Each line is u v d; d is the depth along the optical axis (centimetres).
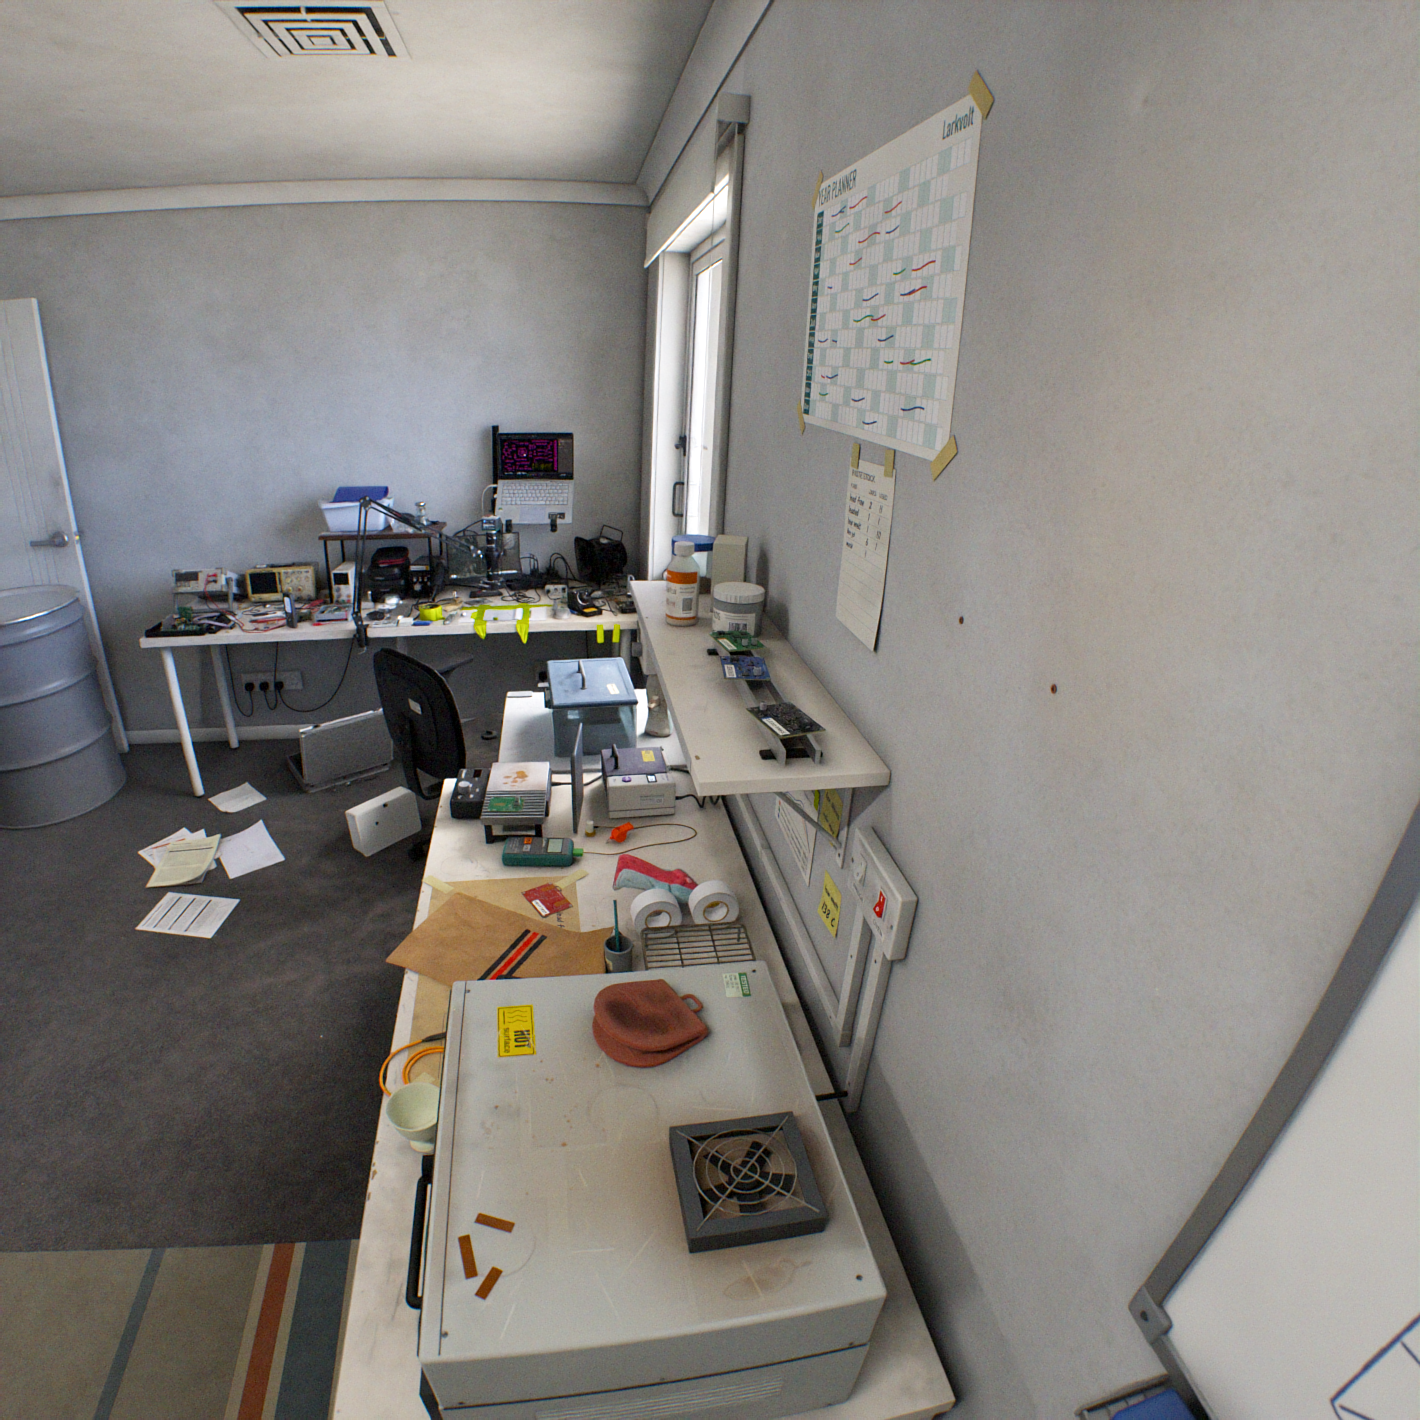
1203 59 36.2
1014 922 64.2
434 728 231.7
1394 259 28.1
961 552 71.5
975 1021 70.5
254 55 146.3
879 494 89.4
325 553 305.2
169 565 314.4
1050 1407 54.4
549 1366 51.5
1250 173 34.8
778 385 127.7
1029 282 56.3
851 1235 60.7
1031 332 57.0
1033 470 58.8
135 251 260.1
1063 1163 55.6
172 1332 122.5
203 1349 120.9
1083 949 54.5
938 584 76.5
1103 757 52.4
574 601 310.7
